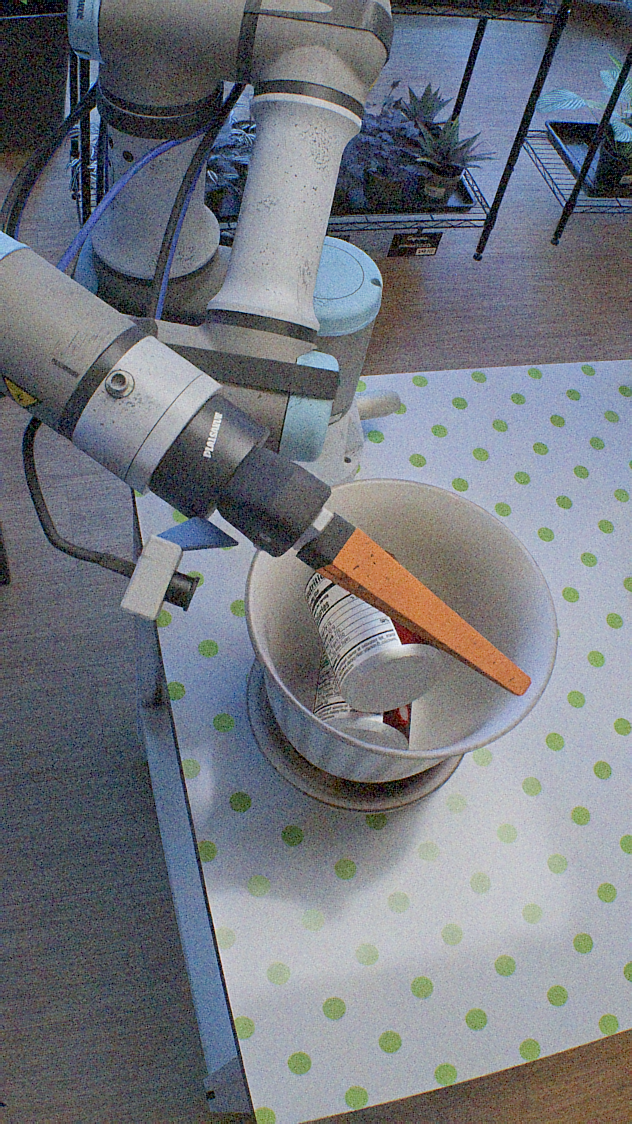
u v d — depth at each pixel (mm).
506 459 879
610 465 895
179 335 515
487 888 660
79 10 480
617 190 2259
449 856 670
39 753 1476
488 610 644
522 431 901
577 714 746
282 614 652
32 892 1357
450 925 642
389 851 666
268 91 496
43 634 1589
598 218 2460
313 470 786
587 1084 1303
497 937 642
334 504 621
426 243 2189
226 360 504
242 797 673
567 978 631
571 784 713
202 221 645
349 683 586
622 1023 616
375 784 682
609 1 3323
